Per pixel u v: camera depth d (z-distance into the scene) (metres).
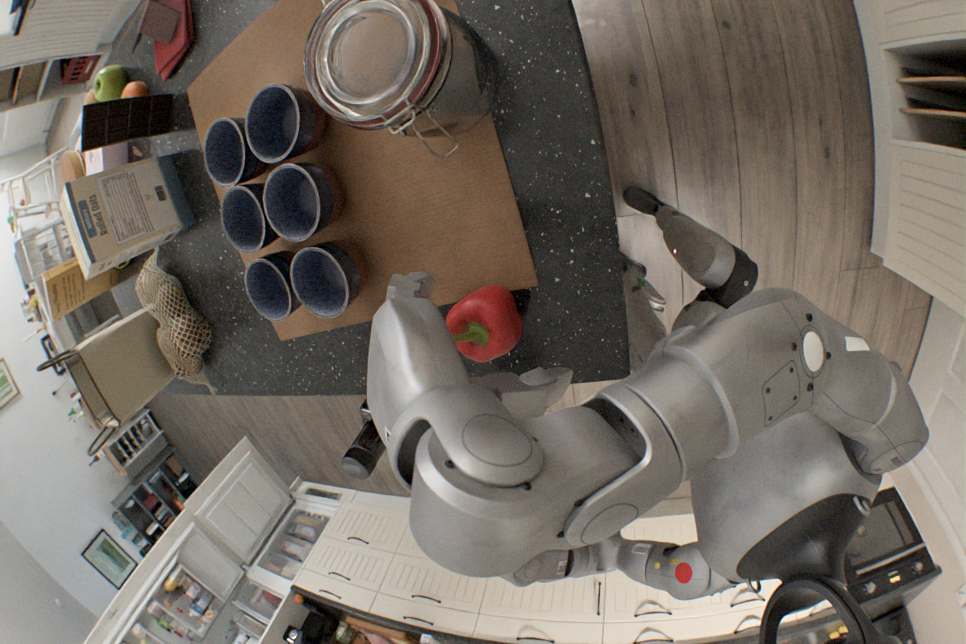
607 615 1.265
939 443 0.839
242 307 0.531
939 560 0.625
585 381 0.454
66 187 0.240
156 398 2.852
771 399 0.137
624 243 1.230
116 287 0.637
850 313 1.104
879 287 1.013
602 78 0.982
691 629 1.078
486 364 0.473
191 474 3.445
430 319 0.188
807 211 0.996
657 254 1.220
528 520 0.106
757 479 0.271
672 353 0.157
